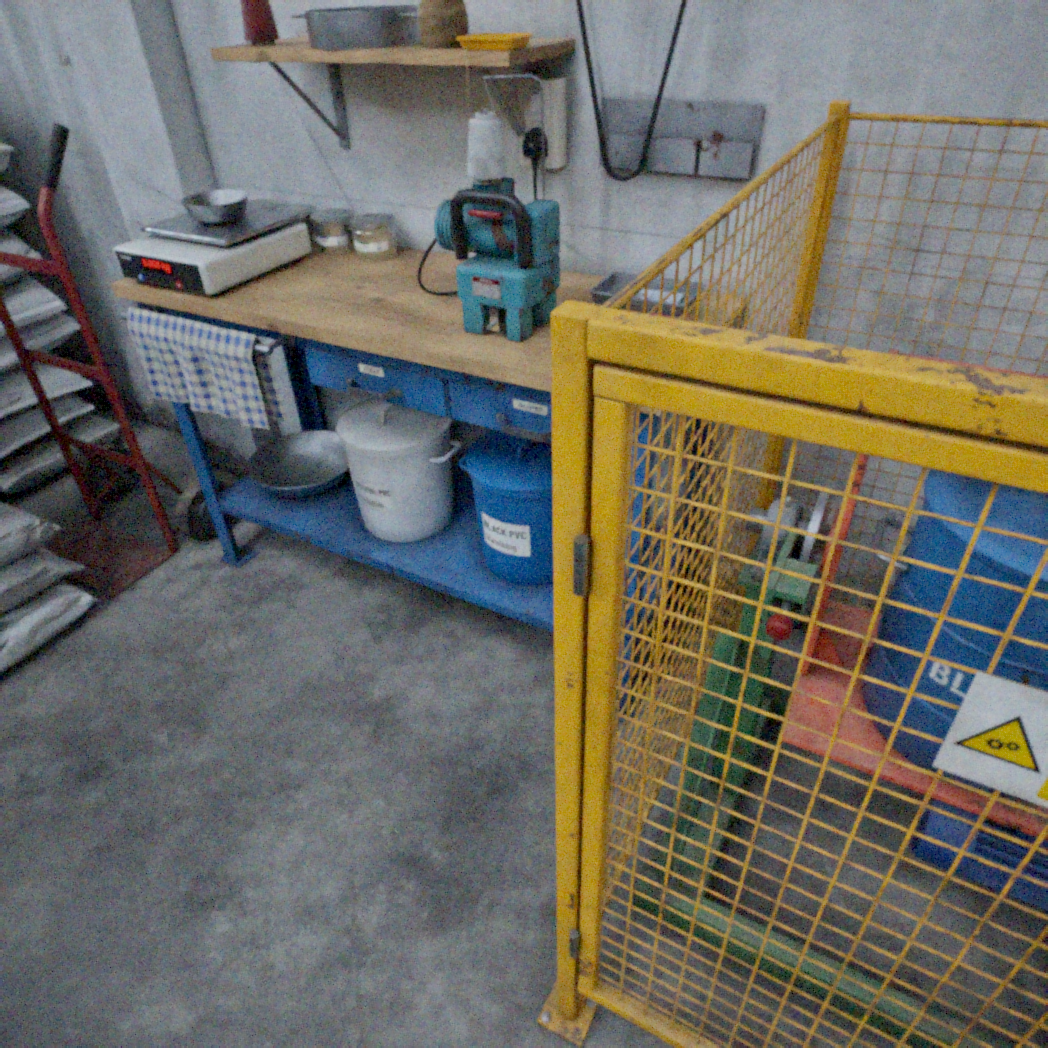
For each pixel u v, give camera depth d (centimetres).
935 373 44.2
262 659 194.2
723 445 177.6
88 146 229.3
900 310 135.7
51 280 278.0
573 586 66.3
